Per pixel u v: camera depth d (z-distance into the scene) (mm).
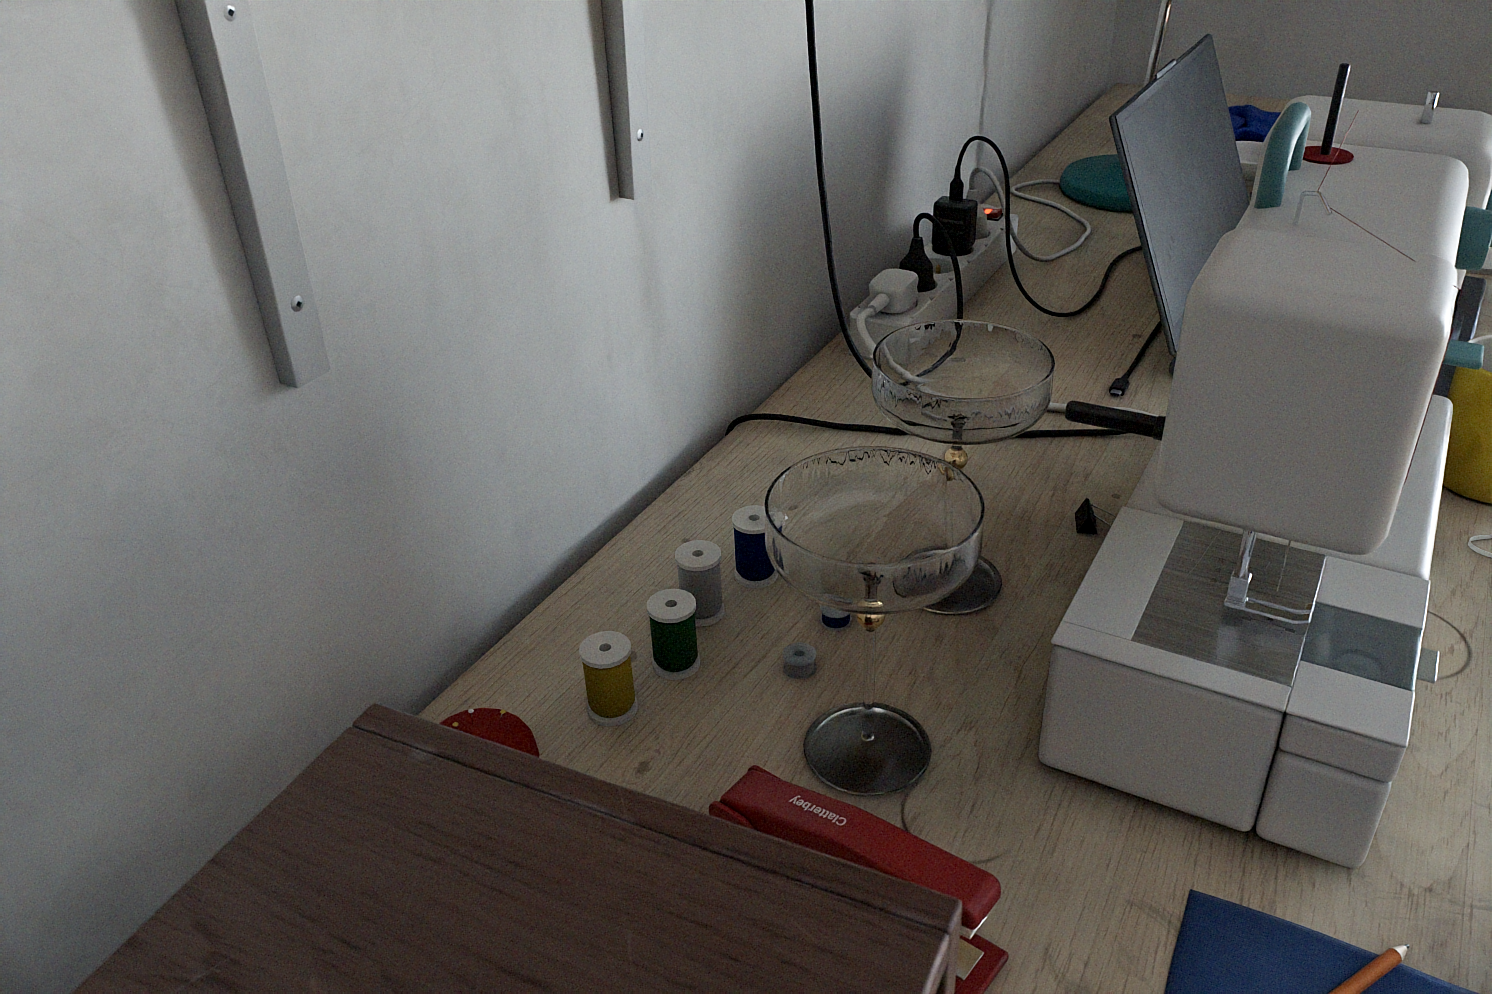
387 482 661
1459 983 535
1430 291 484
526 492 777
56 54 450
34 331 468
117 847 561
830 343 1092
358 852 377
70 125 461
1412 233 542
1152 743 597
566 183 737
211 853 613
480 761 409
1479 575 780
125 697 545
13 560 482
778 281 1023
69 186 466
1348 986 526
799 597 781
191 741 584
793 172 999
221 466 561
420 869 371
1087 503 839
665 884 364
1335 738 545
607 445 849
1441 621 742
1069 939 559
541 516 798
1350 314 478
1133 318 1118
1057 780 642
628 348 842
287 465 596
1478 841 600
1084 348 1069
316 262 581
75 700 523
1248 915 566
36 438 479
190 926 356
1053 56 1567
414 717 428
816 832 552
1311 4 1664
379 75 588
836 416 979
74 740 527
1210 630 599
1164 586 630
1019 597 774
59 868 536
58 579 502
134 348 507
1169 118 1039
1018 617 757
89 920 557
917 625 754
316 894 364
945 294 1097
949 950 353
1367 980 529
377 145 597
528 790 397
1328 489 516
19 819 513
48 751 517
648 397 882
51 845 530
